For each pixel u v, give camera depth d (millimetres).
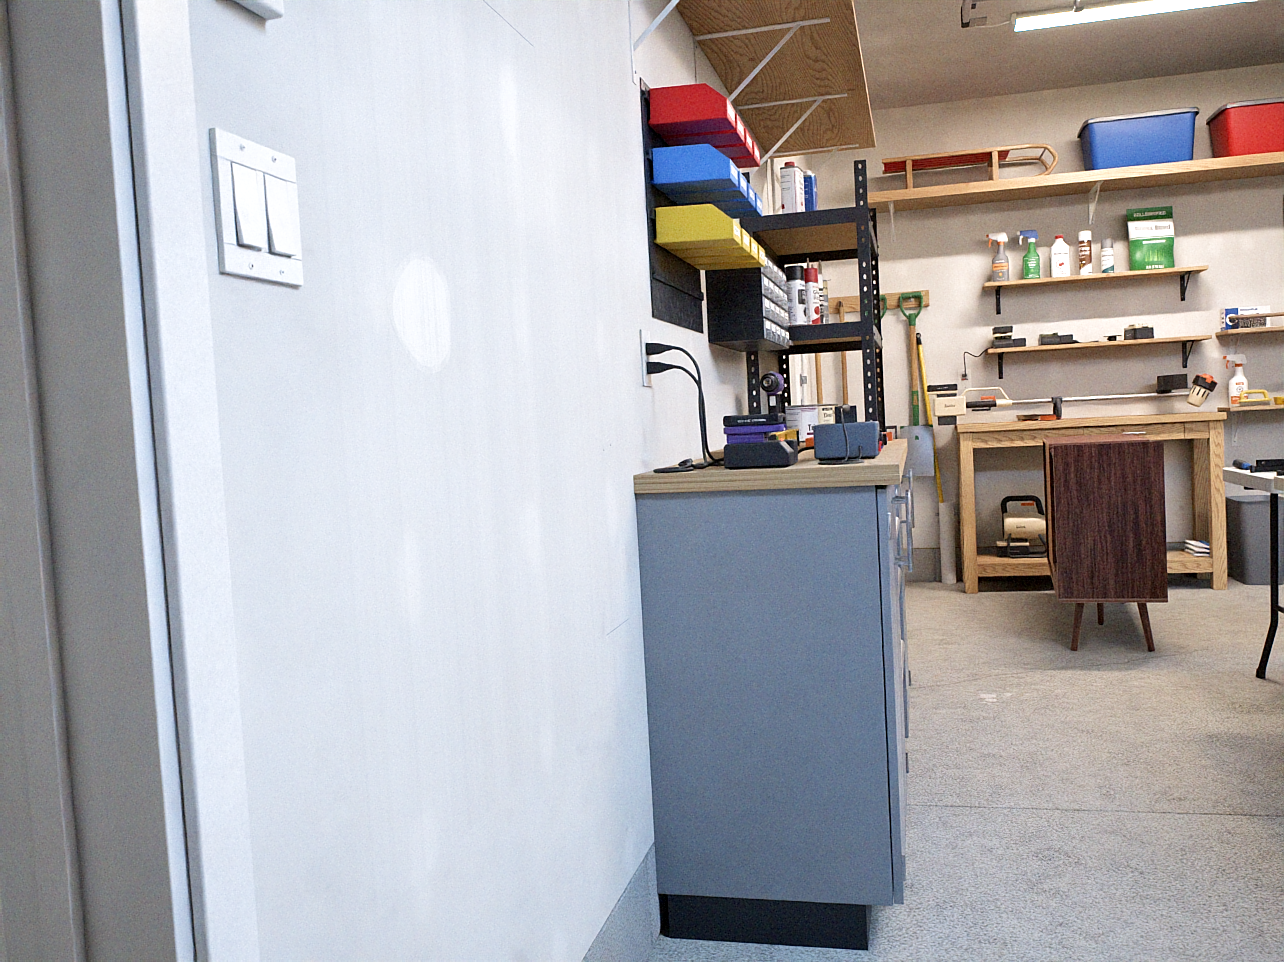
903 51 5222
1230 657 4177
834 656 2056
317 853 985
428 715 1214
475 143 1412
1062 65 5577
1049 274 6072
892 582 2151
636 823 2043
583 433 1818
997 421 6190
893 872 2059
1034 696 3786
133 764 795
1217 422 5531
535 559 1569
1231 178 5785
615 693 1941
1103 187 5848
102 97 765
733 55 3089
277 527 944
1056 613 5211
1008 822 2673
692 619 2118
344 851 1030
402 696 1156
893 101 6076
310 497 997
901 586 3061
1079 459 4318
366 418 1105
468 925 1295
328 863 1002
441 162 1307
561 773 1641
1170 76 5859
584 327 1847
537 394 1605
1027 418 6011
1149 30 5105
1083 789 2867
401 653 1158
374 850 1085
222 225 876
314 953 973
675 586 2122
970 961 2019
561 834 1630
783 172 3617
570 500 1736
